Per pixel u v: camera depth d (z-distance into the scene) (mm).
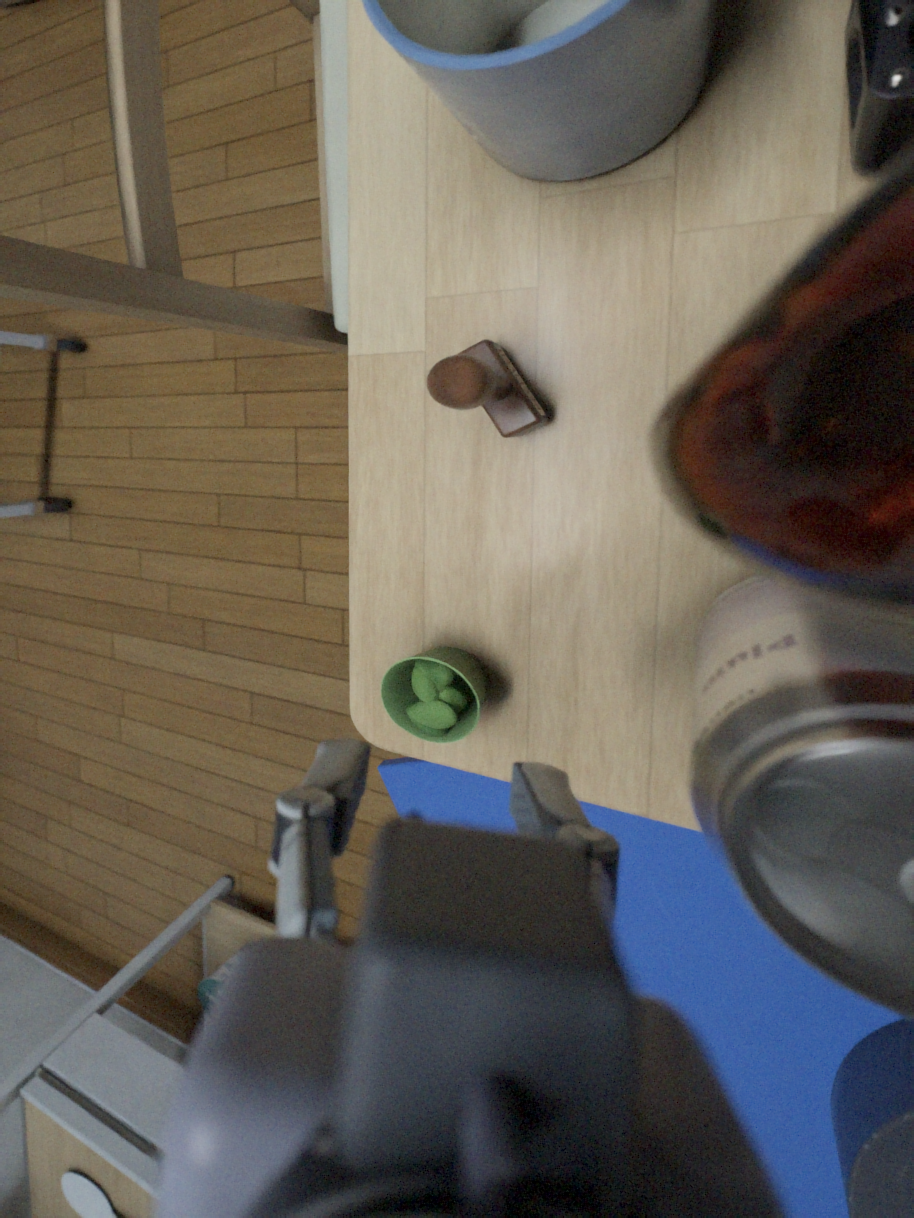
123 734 1402
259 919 1175
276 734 1202
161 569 1306
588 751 239
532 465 240
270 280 1124
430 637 266
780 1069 332
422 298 255
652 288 217
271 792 1220
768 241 200
